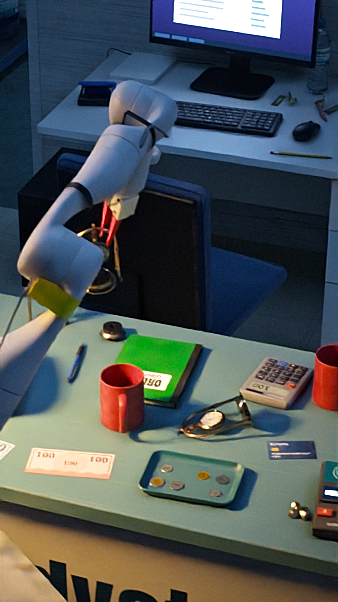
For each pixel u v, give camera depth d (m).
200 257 3.625
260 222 4.922
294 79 4.555
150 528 2.456
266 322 4.705
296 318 4.727
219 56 4.672
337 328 4.260
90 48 4.814
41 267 2.065
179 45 4.484
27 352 2.083
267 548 2.391
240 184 4.688
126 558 2.539
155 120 2.222
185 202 3.519
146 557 2.522
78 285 2.070
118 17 4.724
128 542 2.519
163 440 2.641
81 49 4.827
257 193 4.683
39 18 4.822
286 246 4.933
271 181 4.645
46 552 2.598
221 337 2.940
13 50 6.438
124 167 2.178
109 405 2.639
